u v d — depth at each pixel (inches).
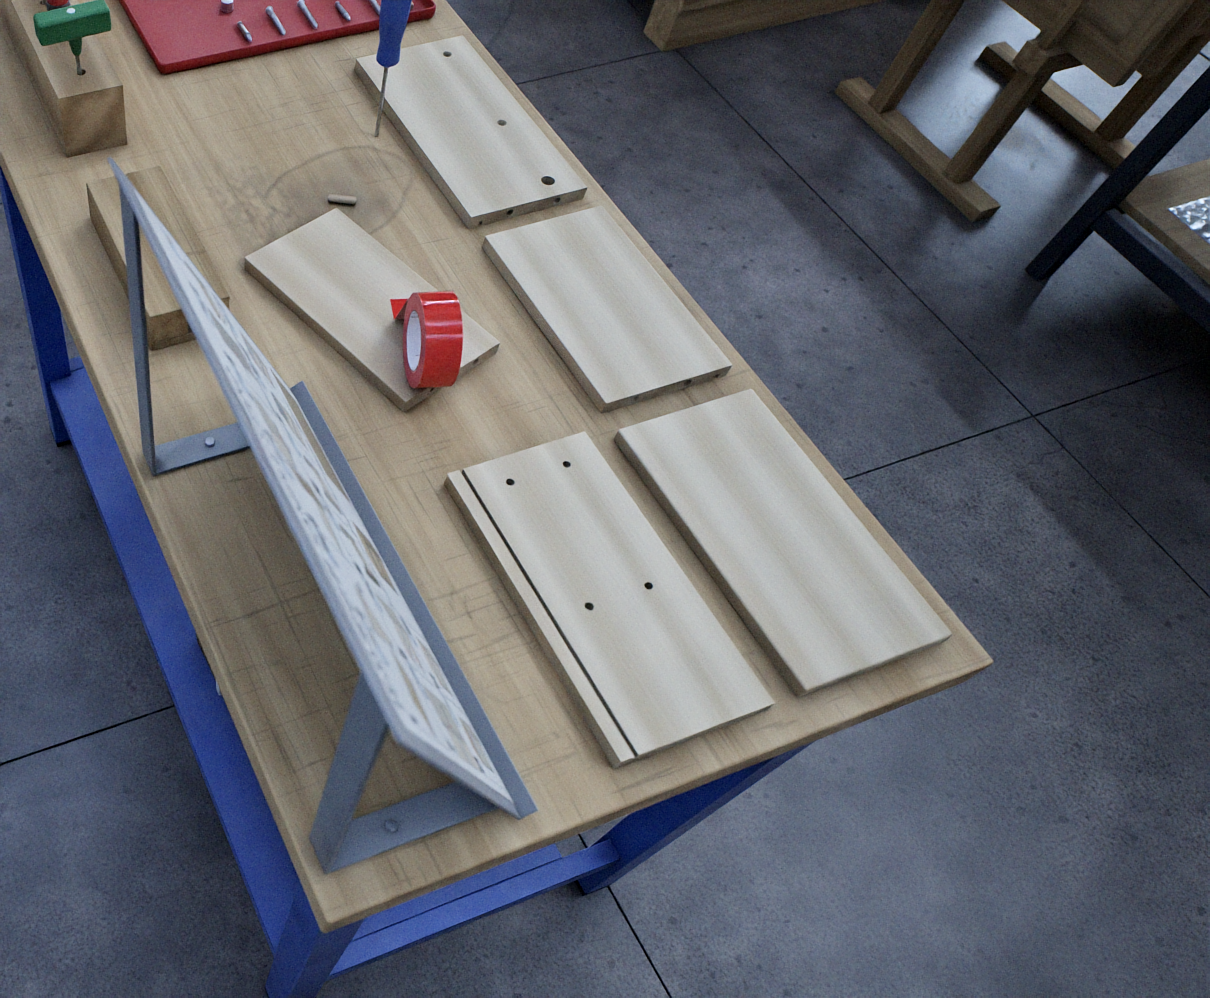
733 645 32.08
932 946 59.22
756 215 89.44
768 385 79.88
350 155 44.08
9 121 44.75
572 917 59.62
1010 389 80.18
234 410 22.18
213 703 58.06
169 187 40.22
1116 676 68.02
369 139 44.62
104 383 37.57
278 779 30.27
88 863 60.62
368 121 45.22
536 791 30.24
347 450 36.28
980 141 86.97
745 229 88.54
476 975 57.94
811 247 87.60
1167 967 58.91
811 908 60.15
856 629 32.45
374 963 58.16
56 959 57.93
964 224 89.41
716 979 58.09
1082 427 78.44
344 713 31.34
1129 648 69.08
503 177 42.68
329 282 39.49
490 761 29.90
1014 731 65.93
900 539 73.04
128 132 44.54
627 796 30.22
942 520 73.92
